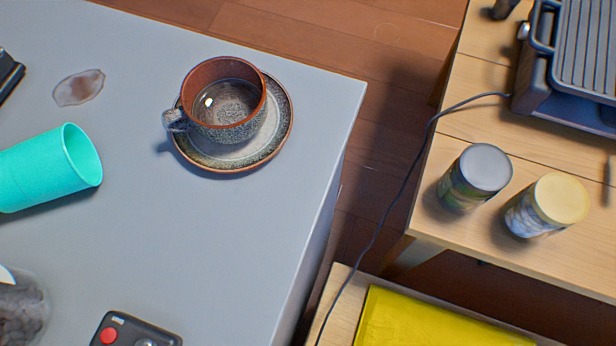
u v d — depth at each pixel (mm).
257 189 461
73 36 552
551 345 796
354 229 1364
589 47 606
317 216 449
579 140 651
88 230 443
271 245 436
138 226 445
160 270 426
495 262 596
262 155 462
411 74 1612
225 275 423
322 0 1772
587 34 616
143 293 416
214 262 429
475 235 591
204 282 421
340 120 496
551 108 645
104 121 498
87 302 413
